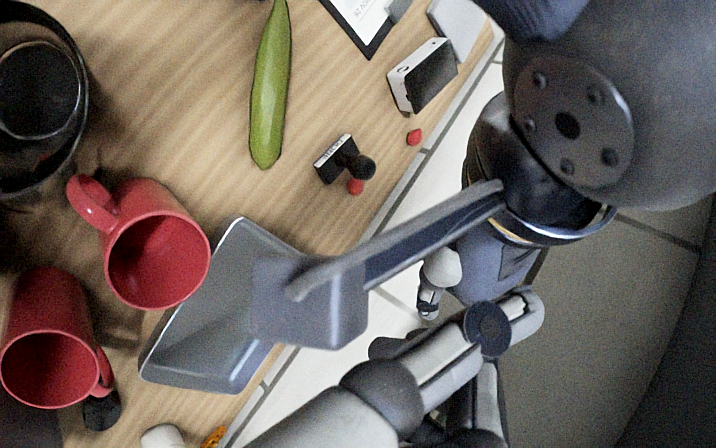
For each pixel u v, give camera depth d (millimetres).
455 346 83
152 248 303
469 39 496
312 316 74
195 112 290
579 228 117
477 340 84
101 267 274
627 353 273
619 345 281
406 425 67
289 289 67
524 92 68
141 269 273
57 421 206
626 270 310
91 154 238
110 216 198
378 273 88
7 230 202
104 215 194
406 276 452
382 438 61
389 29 402
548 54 56
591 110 54
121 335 307
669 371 208
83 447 300
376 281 88
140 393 343
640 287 294
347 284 76
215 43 276
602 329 299
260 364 427
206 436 444
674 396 170
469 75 567
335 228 475
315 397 72
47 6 169
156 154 279
